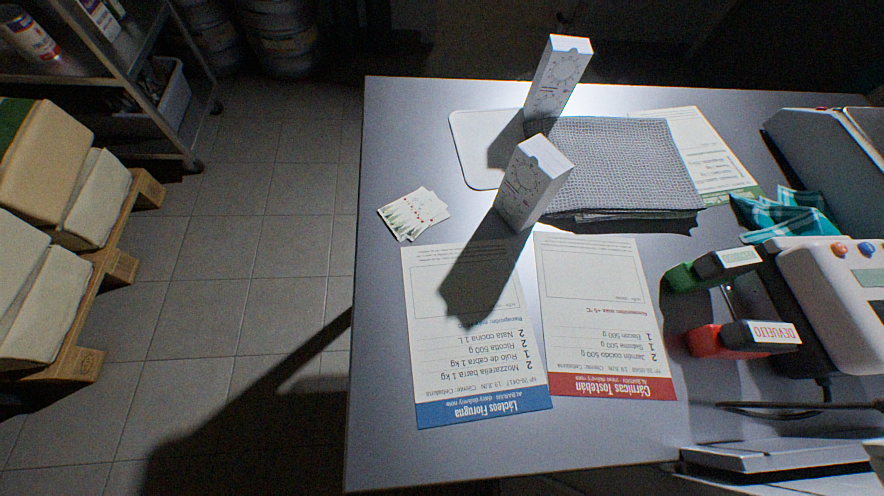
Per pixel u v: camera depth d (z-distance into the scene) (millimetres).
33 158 902
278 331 1198
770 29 1713
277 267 1308
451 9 2246
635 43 2130
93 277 1085
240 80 1759
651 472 365
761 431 354
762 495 252
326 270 1320
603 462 328
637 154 492
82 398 1052
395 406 334
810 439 327
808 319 357
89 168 1102
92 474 970
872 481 264
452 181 470
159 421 1043
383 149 485
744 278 417
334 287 1291
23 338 876
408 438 322
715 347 351
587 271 423
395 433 323
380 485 303
